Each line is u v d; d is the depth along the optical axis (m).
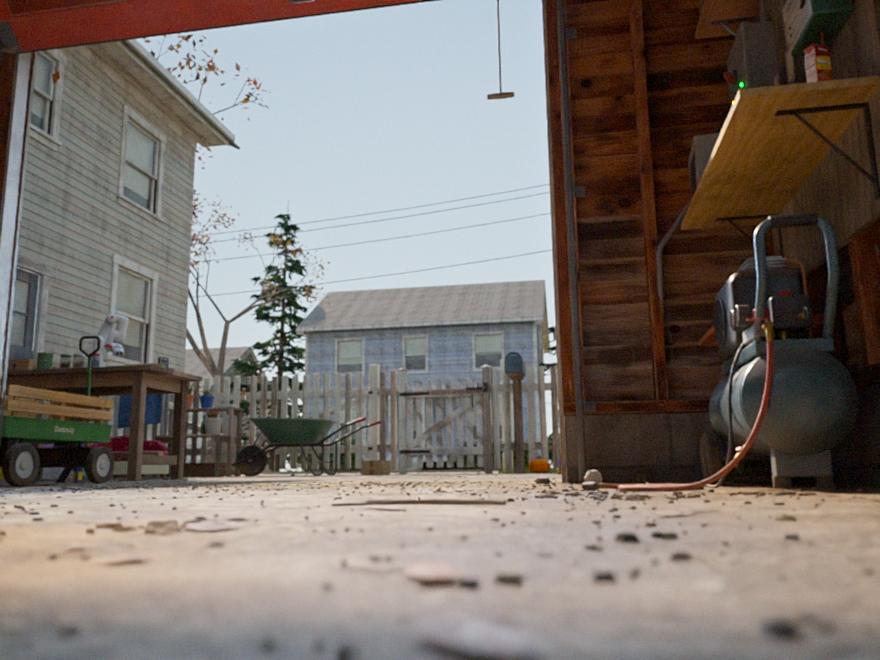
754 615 0.301
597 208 2.986
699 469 2.652
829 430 1.626
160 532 0.670
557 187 2.935
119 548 0.568
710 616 0.302
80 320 9.632
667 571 0.437
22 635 0.277
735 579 0.401
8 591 0.369
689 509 0.982
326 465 8.157
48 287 9.032
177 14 3.301
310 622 0.300
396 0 3.159
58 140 9.368
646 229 2.842
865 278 1.870
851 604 0.317
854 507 0.998
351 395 8.260
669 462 2.675
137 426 5.192
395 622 0.300
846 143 1.864
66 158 9.514
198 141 12.947
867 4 1.700
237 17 3.279
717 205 2.389
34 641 0.267
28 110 3.608
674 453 2.682
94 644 0.263
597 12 3.136
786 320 1.764
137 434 5.181
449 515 0.951
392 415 8.120
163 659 0.241
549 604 0.335
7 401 3.462
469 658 0.245
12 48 3.431
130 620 0.306
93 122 10.085
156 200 11.567
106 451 4.107
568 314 2.837
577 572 0.438
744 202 2.365
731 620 0.293
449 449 7.892
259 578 0.415
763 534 0.642
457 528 0.742
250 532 0.704
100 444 7.264
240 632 0.282
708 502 1.202
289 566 0.466
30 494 2.096
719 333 2.035
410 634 0.279
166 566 0.470
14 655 0.246
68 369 5.317
